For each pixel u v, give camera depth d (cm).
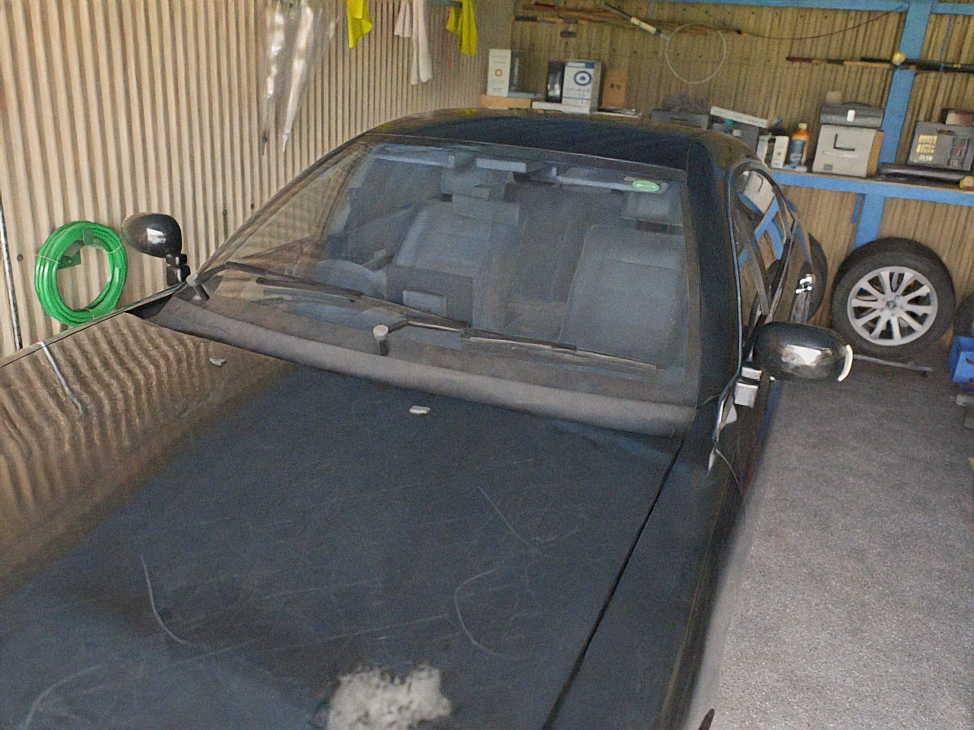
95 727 103.4
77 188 293.3
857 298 515.9
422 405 175.4
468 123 278.2
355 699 110.2
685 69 578.5
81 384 184.3
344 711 108.5
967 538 333.1
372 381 183.9
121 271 305.2
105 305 301.3
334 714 108.0
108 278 305.3
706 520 155.7
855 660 259.4
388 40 462.6
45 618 118.5
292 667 113.7
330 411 171.4
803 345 186.4
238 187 370.3
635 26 547.9
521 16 587.0
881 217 558.4
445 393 189.3
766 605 282.8
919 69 500.4
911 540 328.8
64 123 281.9
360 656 116.5
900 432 427.8
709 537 152.8
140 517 139.1
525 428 171.8
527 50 615.8
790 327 189.6
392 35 462.6
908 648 266.6
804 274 358.9
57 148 282.7
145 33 305.0
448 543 138.5
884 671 255.5
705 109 531.9
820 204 569.5
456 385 190.2
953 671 257.7
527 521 145.4
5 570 127.1
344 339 201.7
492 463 159.5
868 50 532.1
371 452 158.6
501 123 276.9
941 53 506.7
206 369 187.7
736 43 560.8
